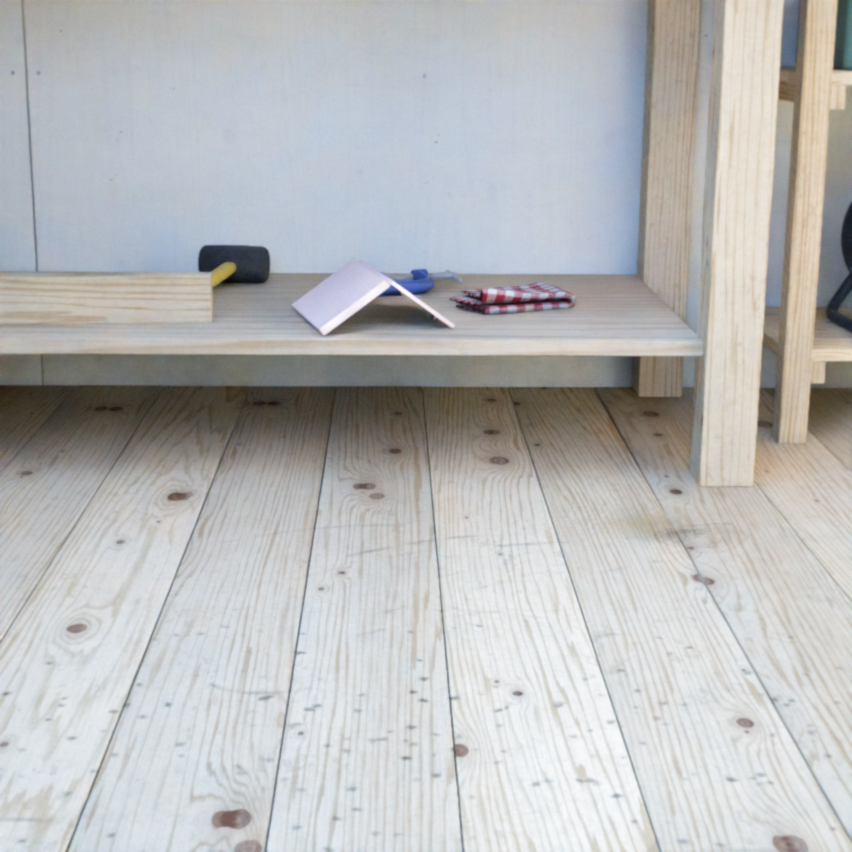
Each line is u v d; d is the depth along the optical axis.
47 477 2.017
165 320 2.060
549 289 2.211
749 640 1.494
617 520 1.860
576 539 1.789
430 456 2.133
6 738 1.276
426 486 1.991
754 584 1.646
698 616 1.556
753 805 1.176
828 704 1.353
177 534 1.795
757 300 1.940
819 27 2.072
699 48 2.428
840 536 1.807
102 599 1.588
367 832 1.130
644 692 1.376
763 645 1.482
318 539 1.780
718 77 1.888
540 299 2.171
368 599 1.593
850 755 1.257
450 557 1.724
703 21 2.418
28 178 2.457
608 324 2.078
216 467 2.070
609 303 2.239
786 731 1.301
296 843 1.114
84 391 2.497
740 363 1.959
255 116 2.440
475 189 2.475
